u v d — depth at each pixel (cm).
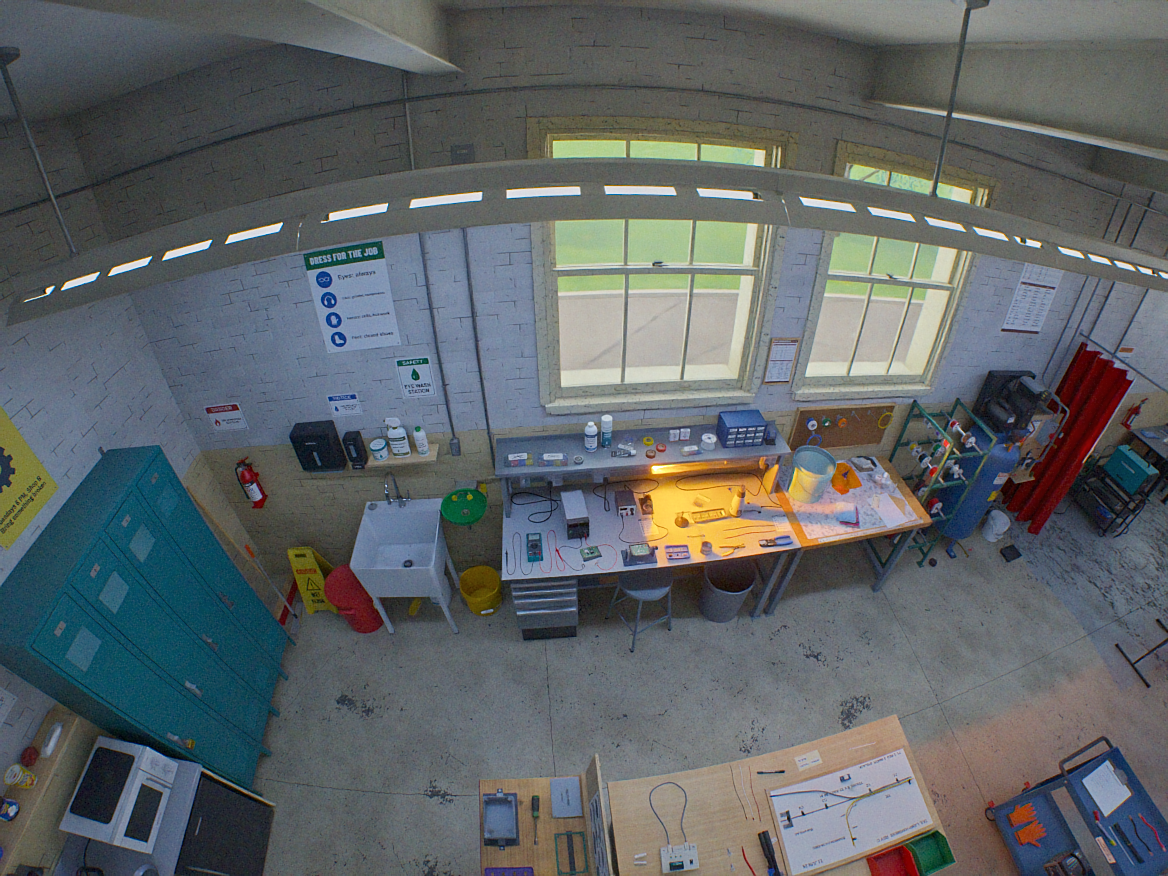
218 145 176.3
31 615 114.3
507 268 240.8
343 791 238.3
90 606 139.6
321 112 178.3
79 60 88.3
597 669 318.2
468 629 343.2
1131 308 277.5
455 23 162.9
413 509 322.1
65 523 152.5
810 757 182.8
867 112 195.0
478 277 242.1
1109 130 83.6
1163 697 219.8
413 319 252.1
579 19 167.1
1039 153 201.1
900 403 320.2
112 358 200.8
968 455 284.0
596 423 306.3
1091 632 281.1
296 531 343.2
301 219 104.1
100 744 143.1
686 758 263.6
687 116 198.7
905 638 313.9
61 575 130.6
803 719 276.1
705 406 305.9
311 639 326.4
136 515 176.9
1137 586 305.9
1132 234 233.0
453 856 213.6
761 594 328.7
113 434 201.7
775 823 159.8
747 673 308.8
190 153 170.9
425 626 343.6
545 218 106.2
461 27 164.4
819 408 311.6
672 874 147.9
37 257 143.8
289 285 229.3
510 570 278.9
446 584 352.6
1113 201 217.3
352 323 248.1
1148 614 279.9
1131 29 61.5
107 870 118.3
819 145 207.6
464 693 302.1
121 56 99.9
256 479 300.2
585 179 109.4
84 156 159.4
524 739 277.0
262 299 231.2
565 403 293.4
